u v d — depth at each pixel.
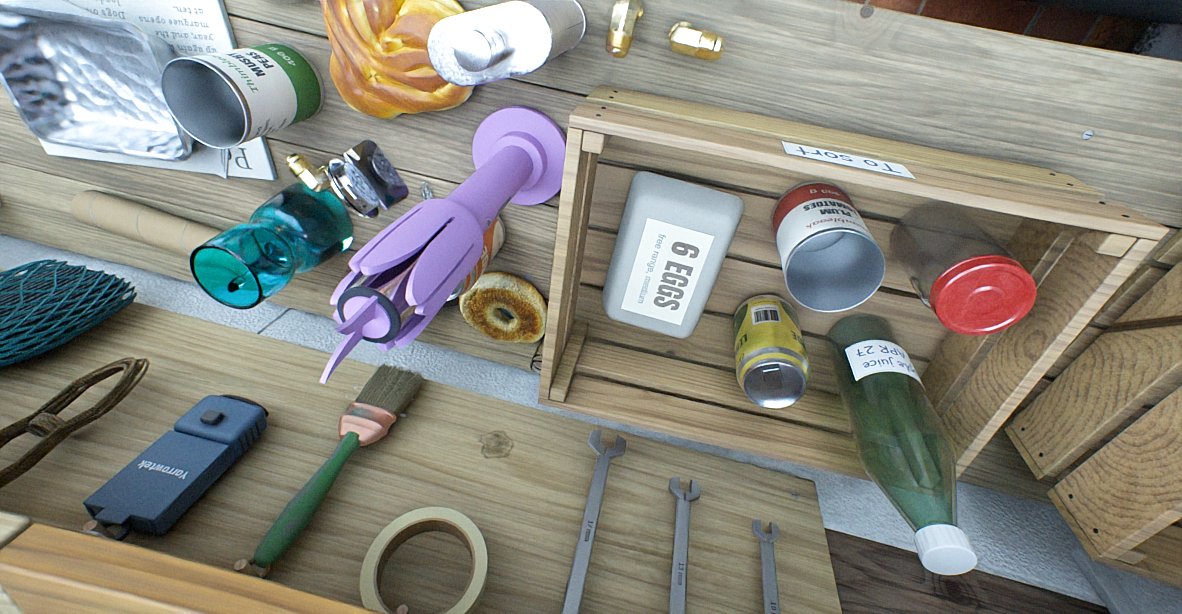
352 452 0.524
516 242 0.587
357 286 0.283
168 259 0.698
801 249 0.520
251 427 0.512
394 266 0.303
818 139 0.414
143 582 0.220
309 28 0.504
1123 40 1.098
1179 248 0.460
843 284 0.452
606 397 0.537
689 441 0.665
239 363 0.622
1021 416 0.554
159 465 0.464
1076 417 0.496
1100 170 0.446
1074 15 1.092
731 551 0.530
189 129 0.464
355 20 0.449
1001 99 0.431
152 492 0.444
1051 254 0.421
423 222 0.326
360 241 0.625
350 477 0.526
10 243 0.755
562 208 0.411
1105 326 0.515
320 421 0.574
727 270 0.549
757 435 0.521
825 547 0.552
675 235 0.462
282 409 0.579
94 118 0.581
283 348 0.654
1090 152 0.440
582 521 0.504
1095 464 0.467
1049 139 0.440
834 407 0.571
